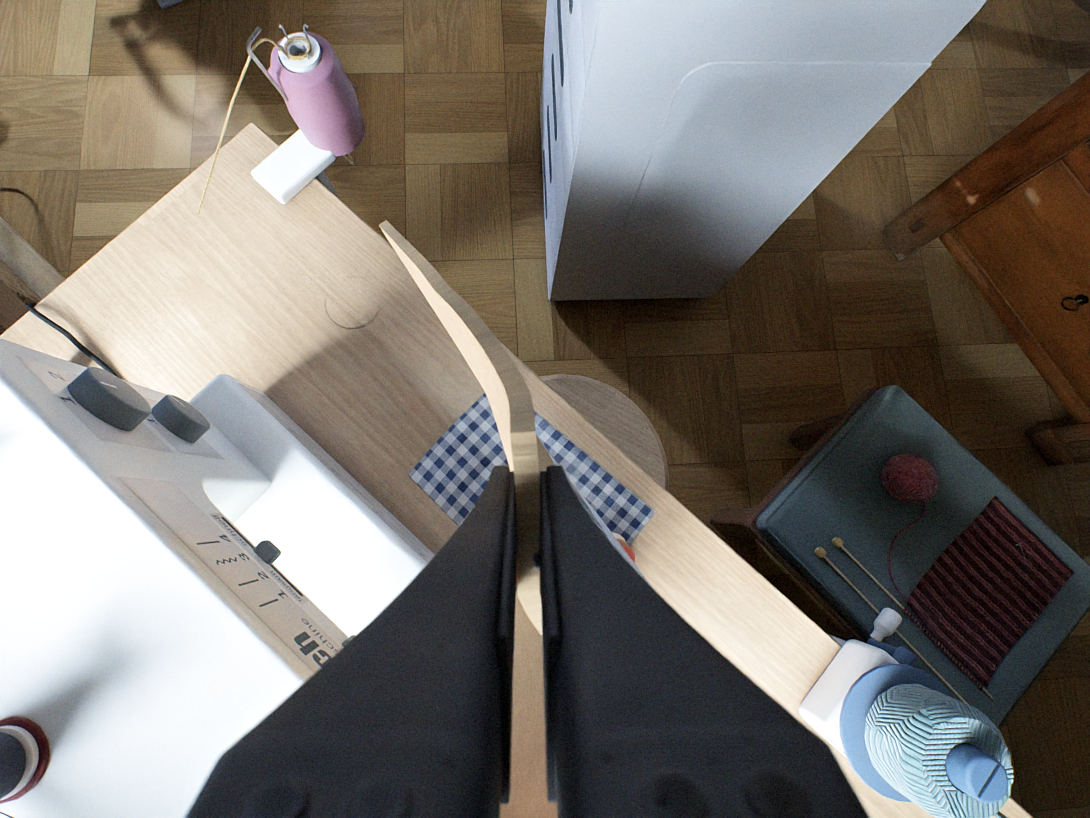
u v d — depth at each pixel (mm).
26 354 306
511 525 89
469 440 564
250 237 592
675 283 1241
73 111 1401
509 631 68
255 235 592
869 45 612
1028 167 1073
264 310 578
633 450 856
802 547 946
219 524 315
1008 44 1582
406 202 1403
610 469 567
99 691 245
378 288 589
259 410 477
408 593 69
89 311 569
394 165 1420
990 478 984
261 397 517
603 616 65
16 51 1423
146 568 255
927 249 1454
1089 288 1086
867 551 950
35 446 262
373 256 595
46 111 1398
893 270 1438
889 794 453
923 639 929
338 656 59
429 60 1479
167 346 566
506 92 1473
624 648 60
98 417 307
